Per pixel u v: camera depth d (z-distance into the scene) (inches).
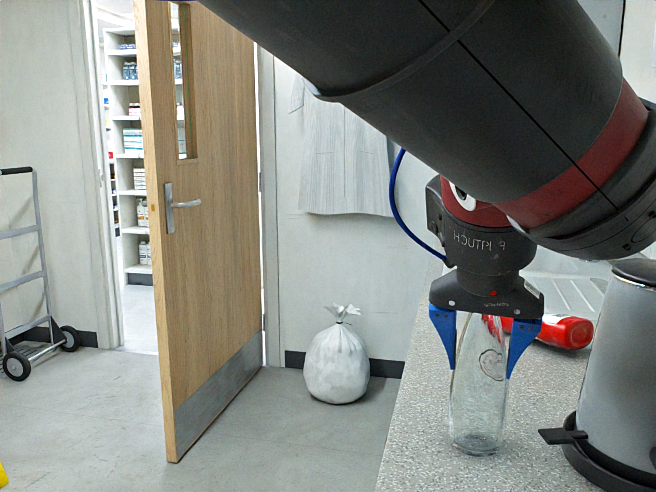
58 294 125.91
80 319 125.99
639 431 20.74
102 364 117.56
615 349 21.51
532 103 7.90
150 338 132.18
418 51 6.99
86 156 115.88
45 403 100.78
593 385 22.63
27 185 121.55
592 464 21.89
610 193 9.59
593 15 62.87
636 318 20.72
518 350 21.33
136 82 160.99
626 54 60.90
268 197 108.51
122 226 173.14
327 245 108.50
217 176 90.87
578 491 21.59
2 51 115.85
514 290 19.42
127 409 98.74
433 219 19.65
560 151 8.62
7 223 124.40
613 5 62.20
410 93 7.54
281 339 115.25
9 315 126.27
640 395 20.66
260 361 115.10
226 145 93.59
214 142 89.13
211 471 80.91
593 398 22.53
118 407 99.44
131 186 176.85
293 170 106.81
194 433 87.56
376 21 6.64
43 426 92.98
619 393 21.29
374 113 8.16
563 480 22.27
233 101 95.37
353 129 98.74
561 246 11.15
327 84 7.85
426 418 27.09
